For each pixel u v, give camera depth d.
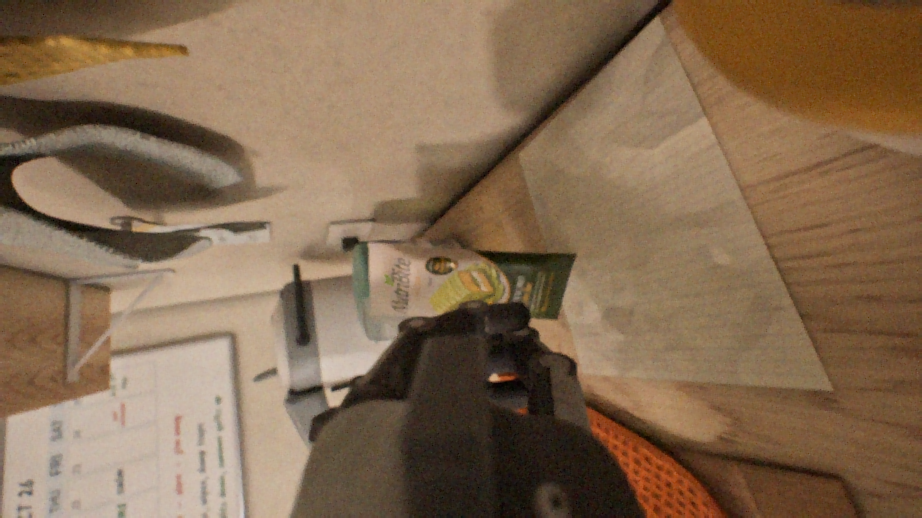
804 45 0.063
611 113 0.251
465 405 0.053
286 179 0.360
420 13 0.194
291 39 0.194
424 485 0.050
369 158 0.351
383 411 0.084
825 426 0.162
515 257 0.288
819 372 0.161
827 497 0.161
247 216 0.438
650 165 0.227
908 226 0.134
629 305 0.254
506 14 0.207
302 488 0.078
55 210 0.328
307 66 0.216
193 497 0.876
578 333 0.306
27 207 0.241
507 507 0.059
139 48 0.120
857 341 0.150
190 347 0.953
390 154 0.351
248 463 0.947
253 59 0.202
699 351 0.211
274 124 0.266
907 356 0.138
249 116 0.251
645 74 0.224
